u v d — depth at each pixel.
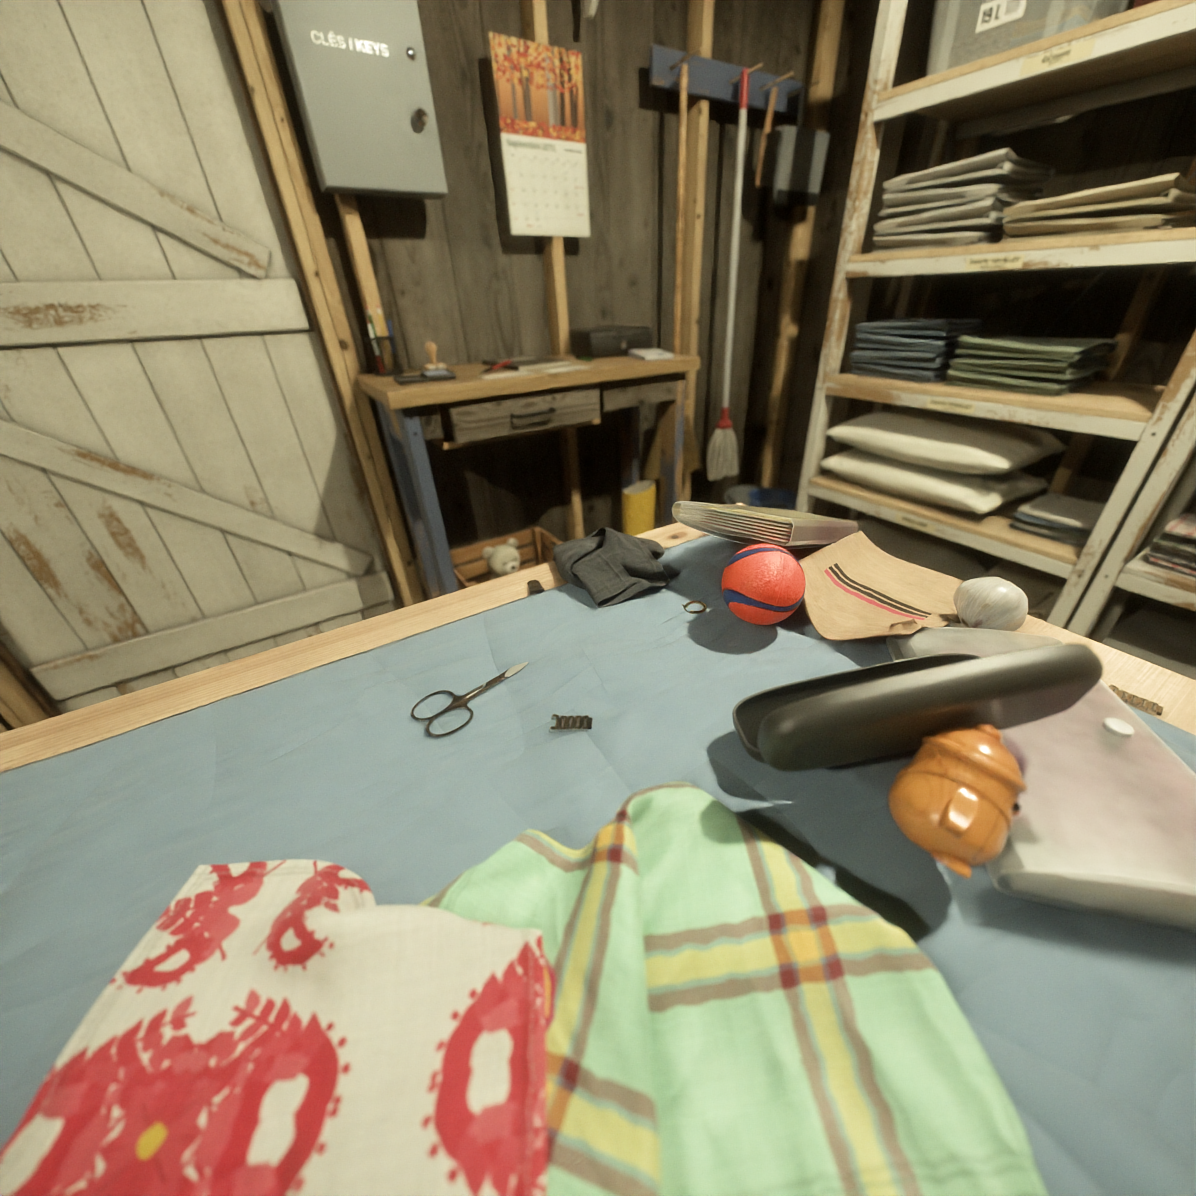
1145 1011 0.191
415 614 0.450
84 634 1.431
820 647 0.389
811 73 1.923
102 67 1.054
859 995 0.188
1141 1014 0.191
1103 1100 0.164
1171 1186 0.147
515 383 1.319
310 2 1.062
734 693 0.348
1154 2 0.936
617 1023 0.174
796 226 2.096
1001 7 1.166
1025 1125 0.159
